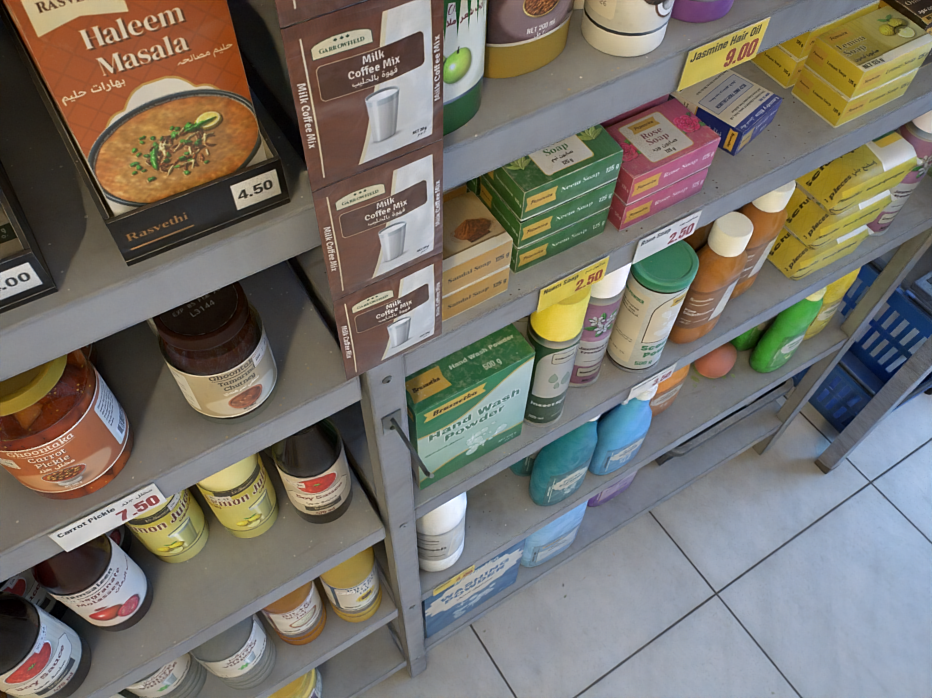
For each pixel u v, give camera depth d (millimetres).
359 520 860
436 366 764
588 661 1541
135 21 326
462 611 1407
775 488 1745
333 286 457
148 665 786
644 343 918
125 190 383
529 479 1236
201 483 735
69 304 398
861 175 903
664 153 645
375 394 626
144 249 407
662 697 1509
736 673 1536
